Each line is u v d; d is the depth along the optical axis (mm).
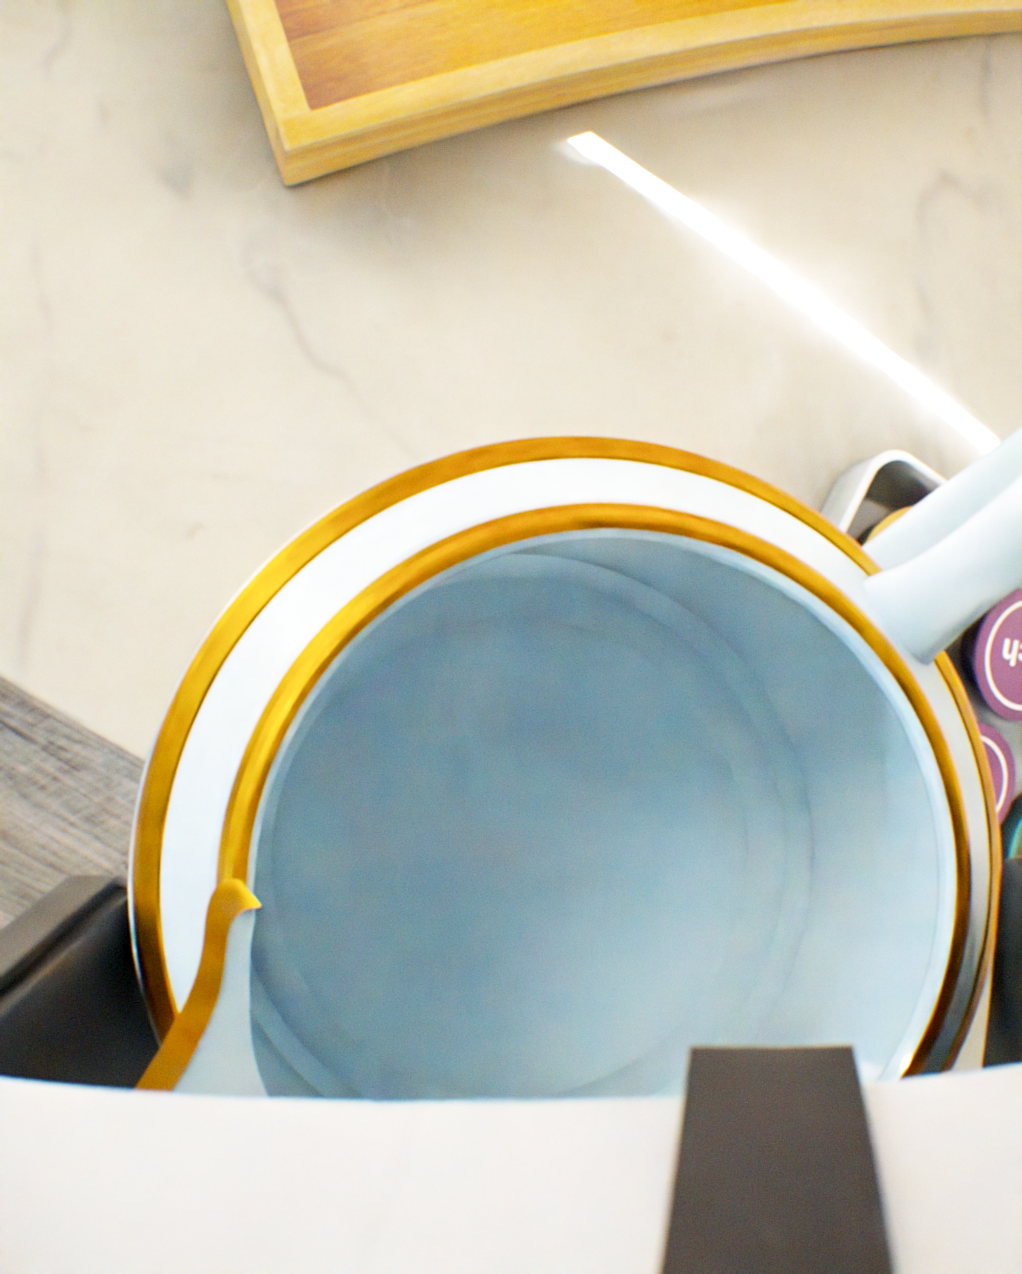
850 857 141
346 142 319
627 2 355
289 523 371
